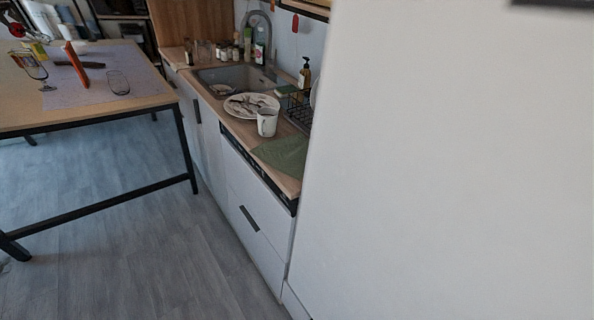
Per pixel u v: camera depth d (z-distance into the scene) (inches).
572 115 9.08
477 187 12.29
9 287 51.06
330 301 30.33
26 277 52.57
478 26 10.28
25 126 41.68
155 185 64.02
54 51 67.21
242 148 38.87
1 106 44.84
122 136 92.52
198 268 56.83
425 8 11.61
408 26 12.46
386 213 17.89
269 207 37.65
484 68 10.55
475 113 11.33
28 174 73.93
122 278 53.60
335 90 18.05
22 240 58.49
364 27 14.47
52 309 48.55
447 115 12.33
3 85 50.53
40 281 52.12
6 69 56.00
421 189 14.89
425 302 17.63
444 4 10.97
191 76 53.17
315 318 36.41
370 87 15.50
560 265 10.80
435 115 12.80
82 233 60.85
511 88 10.07
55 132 90.39
